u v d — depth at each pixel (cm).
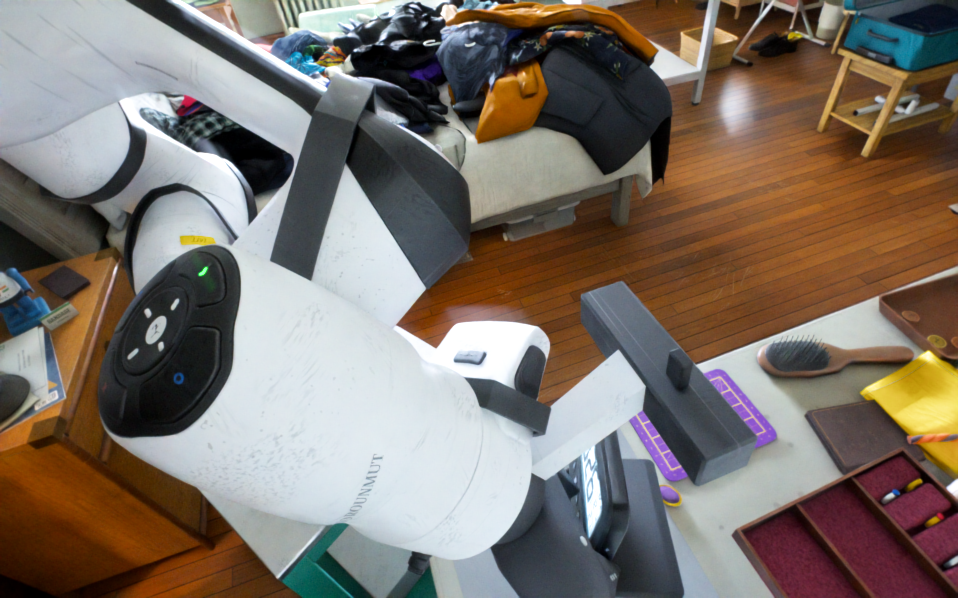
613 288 31.0
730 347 184.5
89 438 113.7
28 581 131.6
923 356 74.8
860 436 66.8
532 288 217.0
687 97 329.4
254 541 65.3
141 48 23.9
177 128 173.0
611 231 238.8
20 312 125.9
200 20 24.2
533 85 184.3
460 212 26.3
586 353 189.5
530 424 24.6
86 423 114.3
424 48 231.6
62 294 132.9
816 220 229.8
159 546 140.4
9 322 123.2
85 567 135.7
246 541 65.4
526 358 26.9
